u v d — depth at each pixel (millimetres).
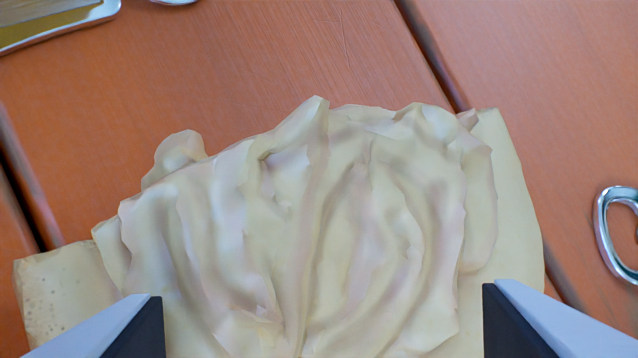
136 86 185
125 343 94
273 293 123
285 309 127
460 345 157
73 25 182
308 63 208
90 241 141
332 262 140
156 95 187
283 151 131
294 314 128
